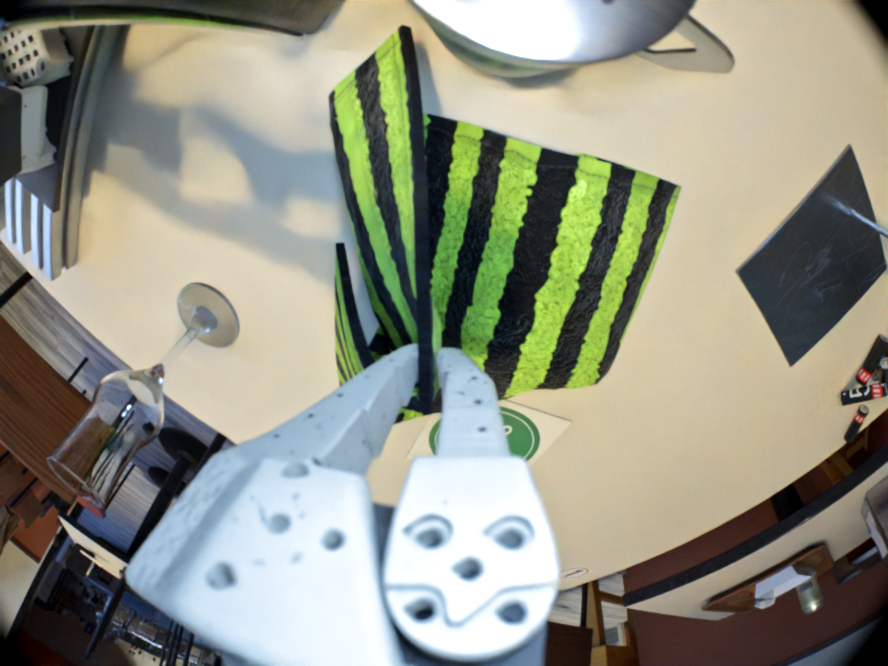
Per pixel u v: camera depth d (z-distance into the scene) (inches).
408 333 6.12
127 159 6.79
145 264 8.47
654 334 8.33
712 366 8.70
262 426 11.64
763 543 16.44
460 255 6.78
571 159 5.03
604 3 2.08
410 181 4.42
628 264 6.19
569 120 6.00
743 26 4.22
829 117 4.64
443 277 7.18
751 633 42.01
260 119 6.36
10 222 6.53
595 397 9.60
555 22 2.23
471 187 6.31
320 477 2.08
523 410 9.95
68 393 17.81
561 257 5.74
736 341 8.18
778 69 4.49
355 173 5.66
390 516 2.11
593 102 5.74
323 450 2.90
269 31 4.17
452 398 3.53
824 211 5.75
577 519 13.38
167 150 6.70
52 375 17.39
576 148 6.27
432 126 6.15
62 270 8.83
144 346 10.25
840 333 7.55
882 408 9.12
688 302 7.75
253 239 7.88
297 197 7.27
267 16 3.67
